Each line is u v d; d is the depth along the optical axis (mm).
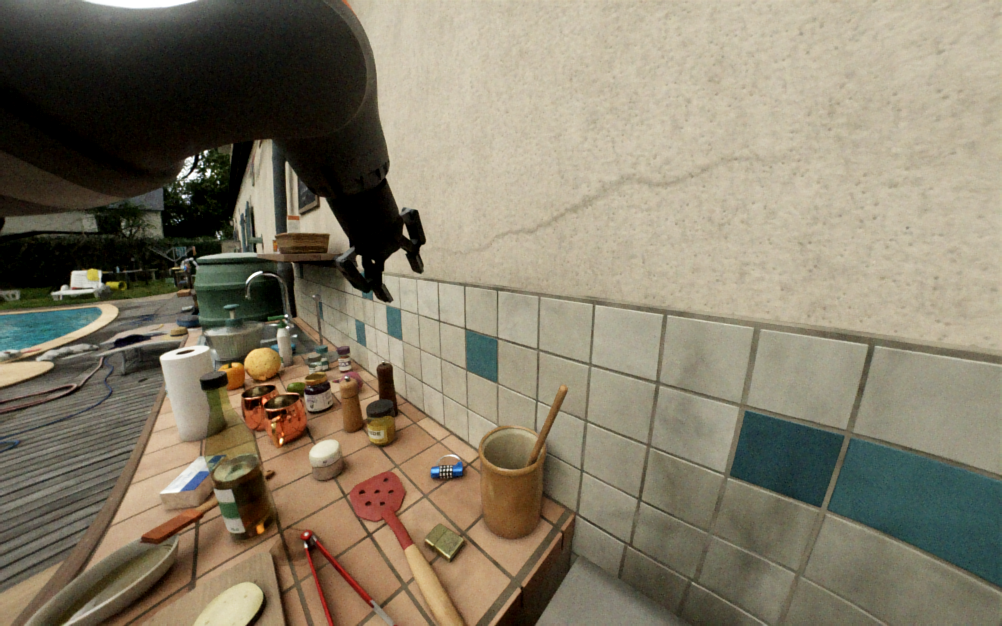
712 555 319
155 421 628
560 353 447
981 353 175
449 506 475
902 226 207
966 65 179
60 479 1300
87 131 136
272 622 269
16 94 122
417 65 665
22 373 2433
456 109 585
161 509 400
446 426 702
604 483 420
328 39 163
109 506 398
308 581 329
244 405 619
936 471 192
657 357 349
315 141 223
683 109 317
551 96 433
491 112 521
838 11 212
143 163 161
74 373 2484
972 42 177
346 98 193
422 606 315
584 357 420
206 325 1613
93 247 10383
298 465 544
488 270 574
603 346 398
